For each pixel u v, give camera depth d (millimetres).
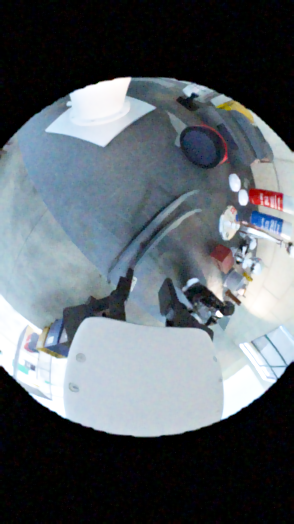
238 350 1249
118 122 86
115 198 167
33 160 68
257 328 563
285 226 132
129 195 171
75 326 54
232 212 229
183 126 112
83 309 69
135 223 196
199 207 215
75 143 92
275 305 321
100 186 150
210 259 298
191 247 256
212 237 263
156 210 196
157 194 182
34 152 57
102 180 146
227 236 262
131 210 184
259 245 387
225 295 457
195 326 81
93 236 185
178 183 181
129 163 144
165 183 176
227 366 1096
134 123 98
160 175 166
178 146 141
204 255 282
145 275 254
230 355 1288
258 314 540
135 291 268
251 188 212
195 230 238
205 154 113
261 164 129
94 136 93
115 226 189
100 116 61
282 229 148
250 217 282
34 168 80
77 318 60
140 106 64
